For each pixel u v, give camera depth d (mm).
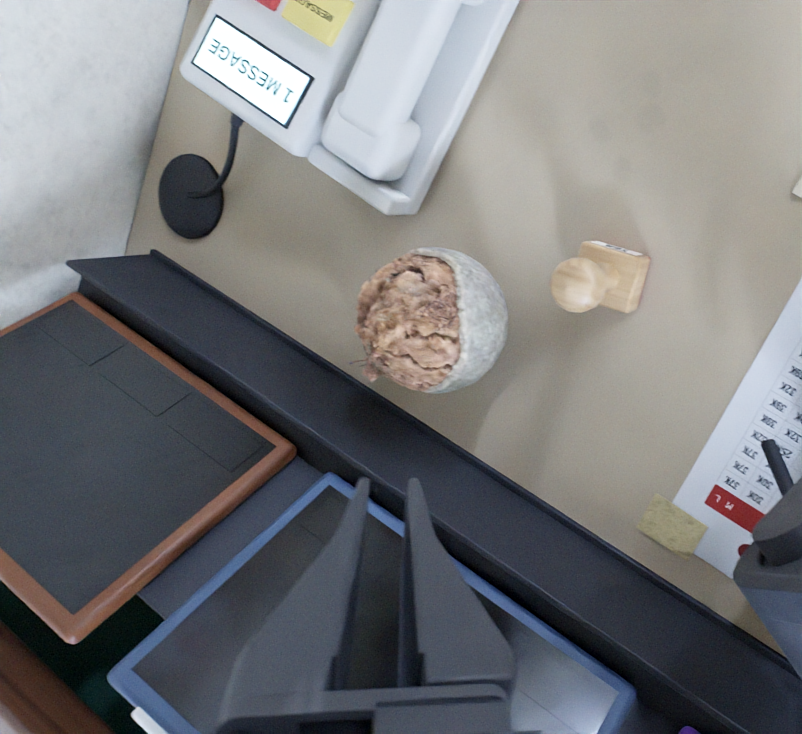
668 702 345
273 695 155
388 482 383
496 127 408
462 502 392
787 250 353
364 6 397
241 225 488
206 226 495
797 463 361
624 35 375
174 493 380
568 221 396
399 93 376
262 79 416
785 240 353
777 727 329
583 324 399
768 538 239
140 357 440
